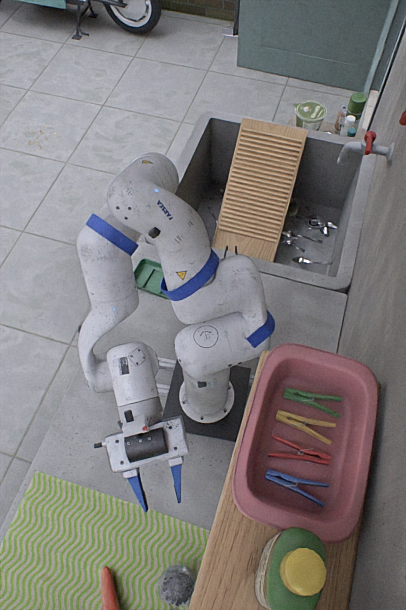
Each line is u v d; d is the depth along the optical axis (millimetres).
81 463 1055
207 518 997
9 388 1988
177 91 2914
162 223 680
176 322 1225
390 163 1163
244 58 2961
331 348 1184
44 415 1929
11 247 2346
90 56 3096
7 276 2262
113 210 685
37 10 3365
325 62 2807
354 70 2788
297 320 1224
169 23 3269
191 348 819
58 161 2634
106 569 934
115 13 3086
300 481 579
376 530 509
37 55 3107
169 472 1043
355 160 1575
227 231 1633
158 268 1299
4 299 2200
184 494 1021
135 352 827
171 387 1111
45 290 2221
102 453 1065
